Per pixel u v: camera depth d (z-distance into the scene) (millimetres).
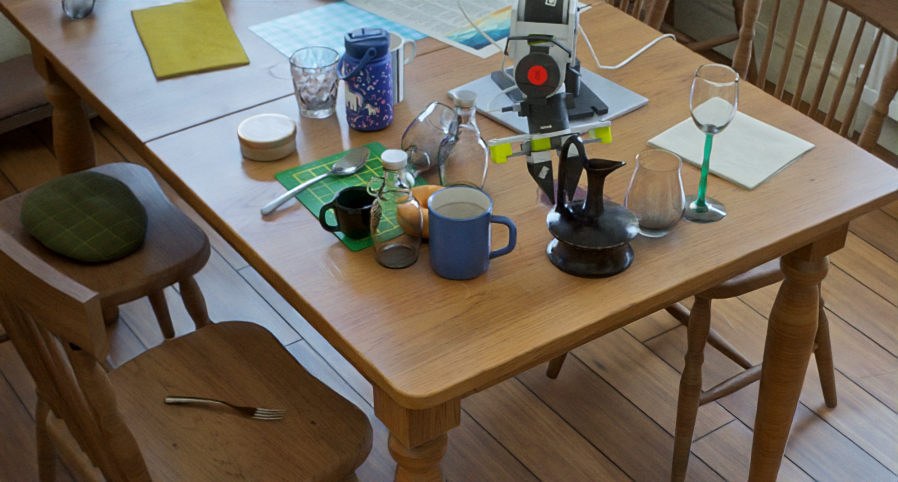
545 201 1905
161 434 1945
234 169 1919
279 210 1847
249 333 2130
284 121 1961
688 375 2466
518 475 2590
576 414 2731
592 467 2622
